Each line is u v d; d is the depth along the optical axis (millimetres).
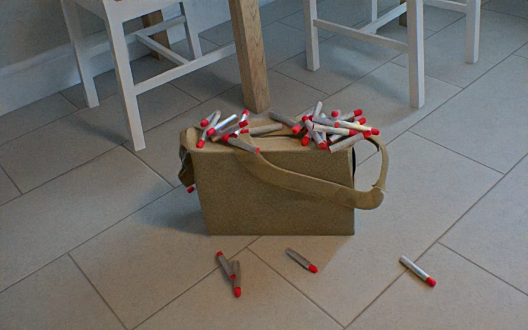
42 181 1406
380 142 1033
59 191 1364
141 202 1298
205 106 1651
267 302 1019
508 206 1174
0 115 1715
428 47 1847
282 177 1040
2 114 1718
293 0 2341
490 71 1671
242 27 1413
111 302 1053
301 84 1712
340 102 1599
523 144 1351
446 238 1113
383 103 1572
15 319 1040
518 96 1538
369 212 1198
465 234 1117
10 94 1710
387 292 1013
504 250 1072
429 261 1066
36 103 1767
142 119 1621
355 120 1057
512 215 1150
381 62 1787
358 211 1204
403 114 1514
